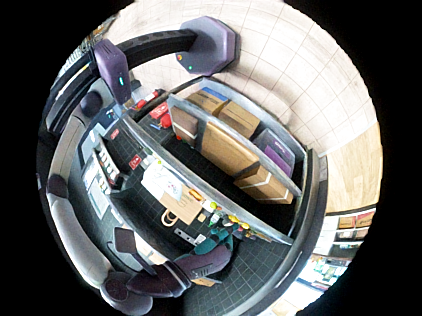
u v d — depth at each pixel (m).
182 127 0.731
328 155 0.491
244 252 0.617
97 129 3.446
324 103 0.292
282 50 0.241
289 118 0.640
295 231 0.375
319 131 0.469
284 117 0.671
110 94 0.193
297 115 0.561
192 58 0.480
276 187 0.528
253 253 0.531
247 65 0.511
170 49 0.322
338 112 0.215
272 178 0.543
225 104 0.794
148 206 0.796
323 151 0.528
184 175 0.372
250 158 0.541
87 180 0.655
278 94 0.556
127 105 1.846
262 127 0.769
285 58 0.281
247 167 0.682
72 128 0.081
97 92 0.154
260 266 0.369
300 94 0.416
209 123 0.537
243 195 0.984
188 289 0.476
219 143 0.619
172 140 1.058
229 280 0.412
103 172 0.675
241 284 0.310
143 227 0.608
